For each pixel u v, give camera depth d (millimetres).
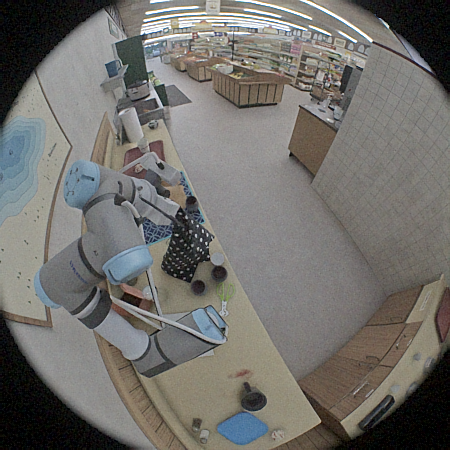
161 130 1302
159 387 439
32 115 231
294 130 2188
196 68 4282
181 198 887
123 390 275
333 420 404
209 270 727
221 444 287
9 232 160
